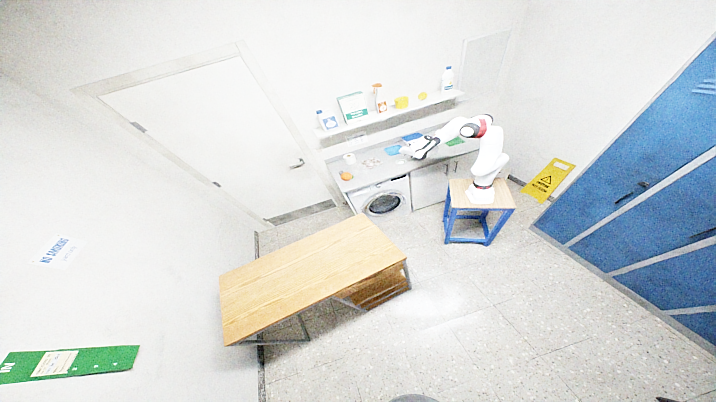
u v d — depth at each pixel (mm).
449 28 1546
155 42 1192
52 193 1048
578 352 1385
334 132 1727
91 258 1052
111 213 1254
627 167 1142
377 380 1492
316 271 1208
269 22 1256
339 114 1838
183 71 1353
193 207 1946
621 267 1449
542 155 2079
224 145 1774
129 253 1227
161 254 1407
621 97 1384
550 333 1483
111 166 1415
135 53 1204
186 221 1773
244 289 1220
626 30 1224
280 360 1706
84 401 801
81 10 1037
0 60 1090
